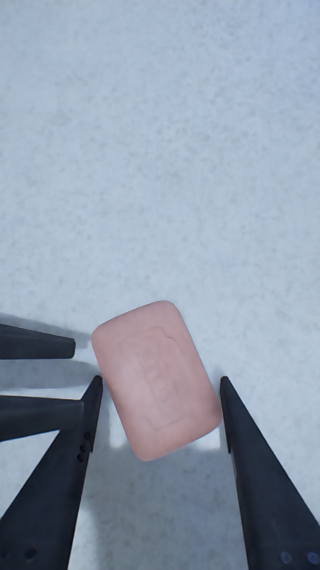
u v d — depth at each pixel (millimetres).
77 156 369
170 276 343
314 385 319
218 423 263
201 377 265
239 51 380
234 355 327
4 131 378
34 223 359
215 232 348
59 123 377
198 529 304
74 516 195
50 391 330
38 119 379
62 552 174
